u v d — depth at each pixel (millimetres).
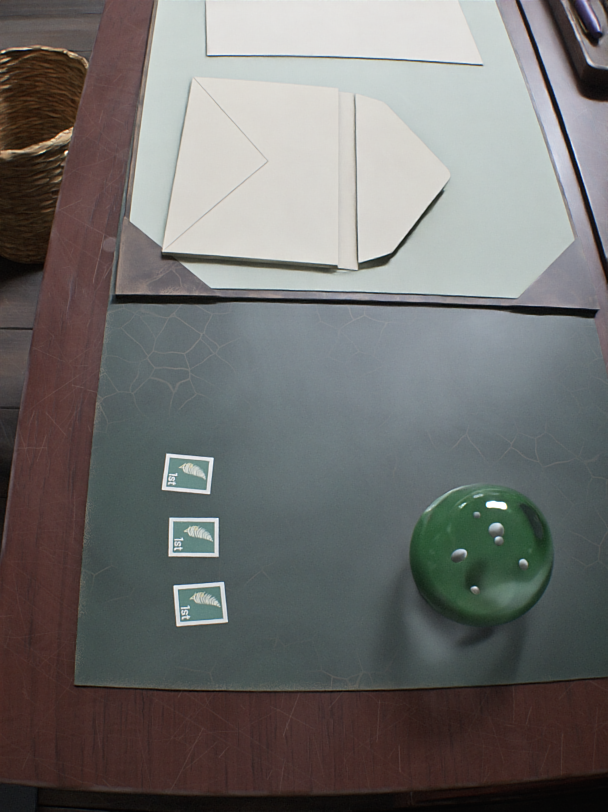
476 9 633
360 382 452
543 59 614
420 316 476
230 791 346
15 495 404
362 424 440
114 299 464
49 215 1273
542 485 431
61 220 490
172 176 508
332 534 409
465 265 494
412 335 470
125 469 415
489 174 535
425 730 366
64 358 444
